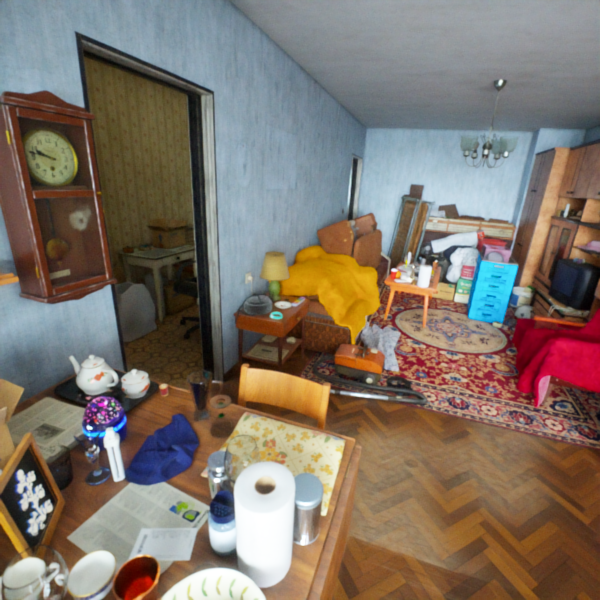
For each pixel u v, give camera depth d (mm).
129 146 3415
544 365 2374
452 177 5986
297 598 677
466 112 4431
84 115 1130
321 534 810
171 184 4071
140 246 3621
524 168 5589
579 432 2308
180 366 2835
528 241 4870
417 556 1471
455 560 1461
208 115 2001
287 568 721
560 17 1885
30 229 1045
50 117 1037
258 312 2487
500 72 2856
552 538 1574
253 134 2476
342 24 2191
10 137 953
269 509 624
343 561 1435
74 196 1155
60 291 1162
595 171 3543
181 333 3421
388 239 6694
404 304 4662
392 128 6058
